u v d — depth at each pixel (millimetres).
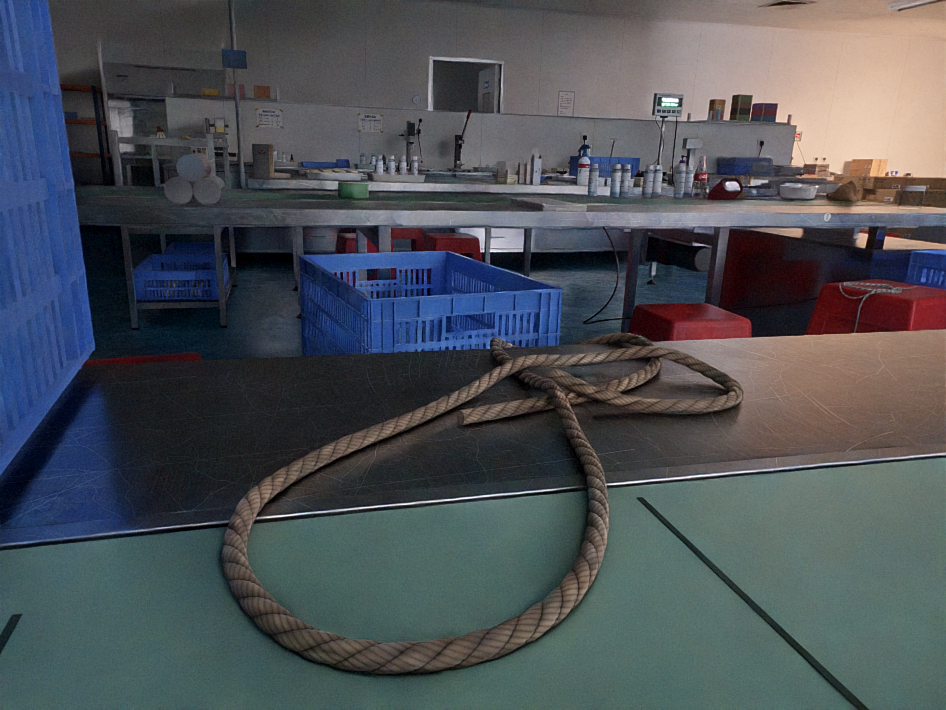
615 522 310
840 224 2370
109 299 4343
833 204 2818
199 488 330
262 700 205
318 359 539
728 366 554
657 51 9625
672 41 9640
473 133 6633
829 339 649
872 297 1974
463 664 217
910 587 271
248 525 286
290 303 4399
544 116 6760
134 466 351
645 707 207
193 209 1846
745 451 391
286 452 371
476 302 1406
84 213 1786
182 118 5983
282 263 5932
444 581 264
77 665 217
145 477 339
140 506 312
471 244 4128
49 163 423
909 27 9872
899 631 245
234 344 3441
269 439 387
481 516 312
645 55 9598
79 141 8189
